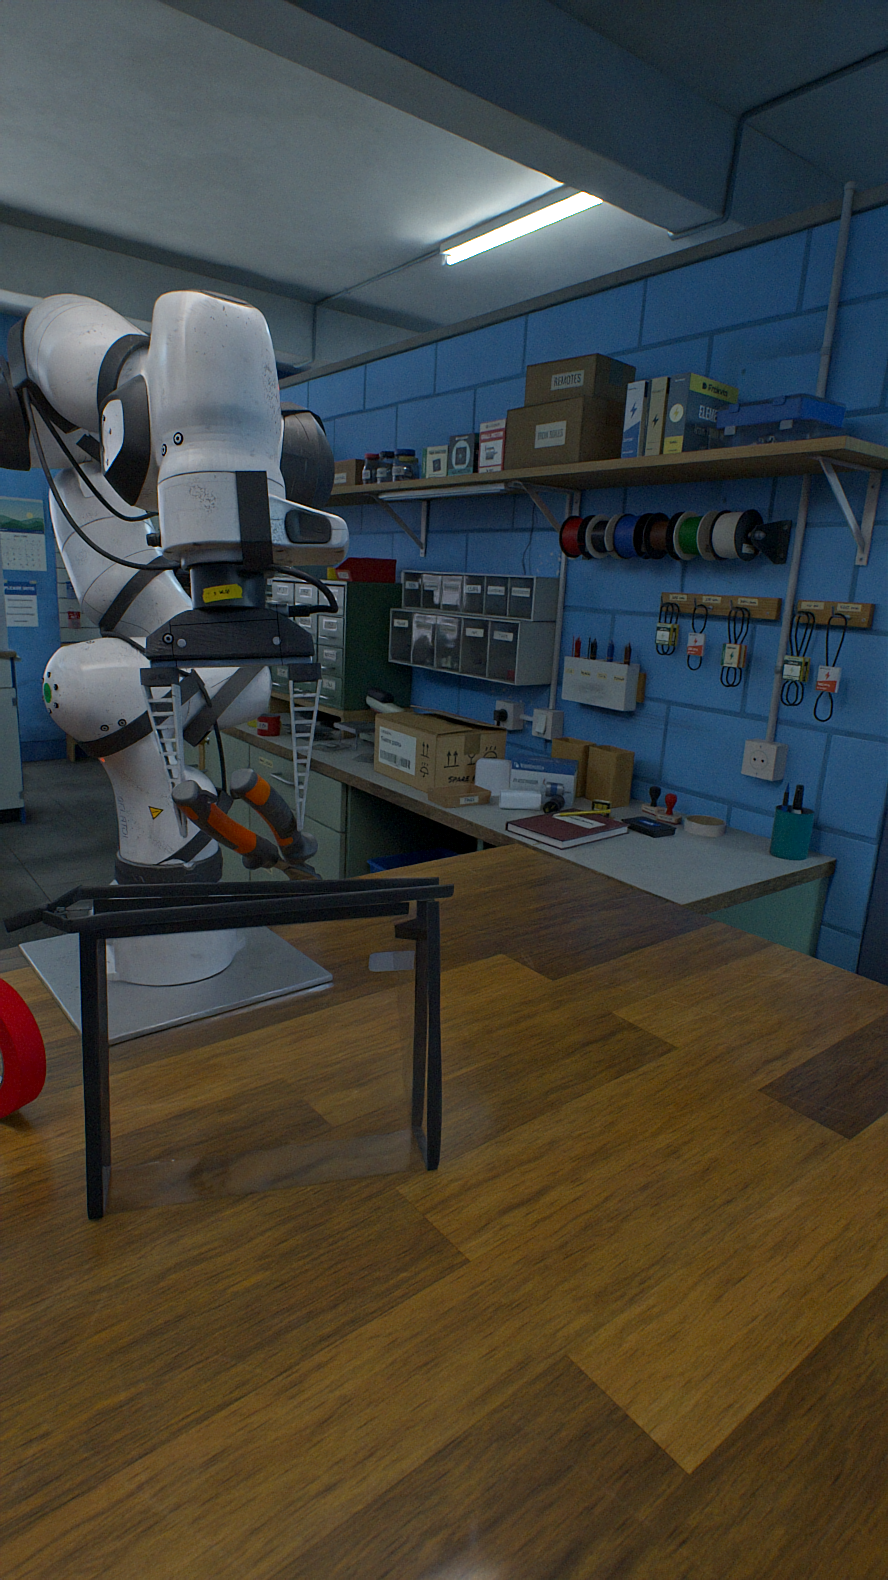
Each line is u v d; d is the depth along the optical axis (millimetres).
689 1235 648
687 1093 831
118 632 992
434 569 2664
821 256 1612
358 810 2330
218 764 2952
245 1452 471
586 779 2104
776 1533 445
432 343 2554
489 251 3896
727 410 1593
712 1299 590
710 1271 614
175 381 561
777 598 1734
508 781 2040
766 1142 763
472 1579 417
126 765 911
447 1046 892
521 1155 728
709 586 1883
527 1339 551
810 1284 608
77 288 4086
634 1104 809
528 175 3152
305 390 3169
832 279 1581
